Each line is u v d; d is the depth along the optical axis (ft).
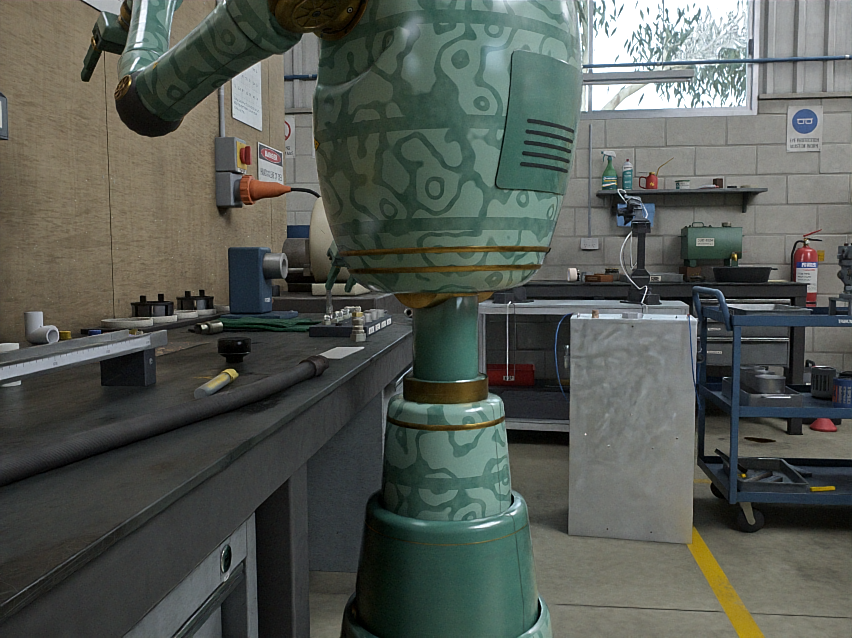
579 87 3.400
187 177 7.427
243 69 3.265
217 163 8.090
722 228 16.117
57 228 5.350
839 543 9.236
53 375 3.476
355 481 5.182
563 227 17.485
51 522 1.529
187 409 2.384
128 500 1.667
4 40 4.789
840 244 16.775
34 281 5.100
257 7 2.958
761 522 9.562
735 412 9.331
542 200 3.321
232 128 8.573
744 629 7.121
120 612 1.589
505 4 3.006
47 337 4.653
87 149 5.715
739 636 6.990
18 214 4.934
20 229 4.954
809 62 16.567
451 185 3.075
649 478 9.297
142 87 3.396
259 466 2.432
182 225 7.323
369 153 3.112
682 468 9.196
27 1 5.010
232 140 8.050
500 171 3.105
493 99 3.021
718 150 16.934
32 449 1.842
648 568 8.541
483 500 3.489
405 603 3.400
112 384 3.174
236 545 2.620
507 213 3.194
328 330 5.083
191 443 2.180
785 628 7.138
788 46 16.594
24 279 4.997
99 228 5.884
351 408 3.743
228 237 8.472
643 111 17.168
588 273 16.602
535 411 14.150
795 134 16.691
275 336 5.160
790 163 16.770
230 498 2.191
